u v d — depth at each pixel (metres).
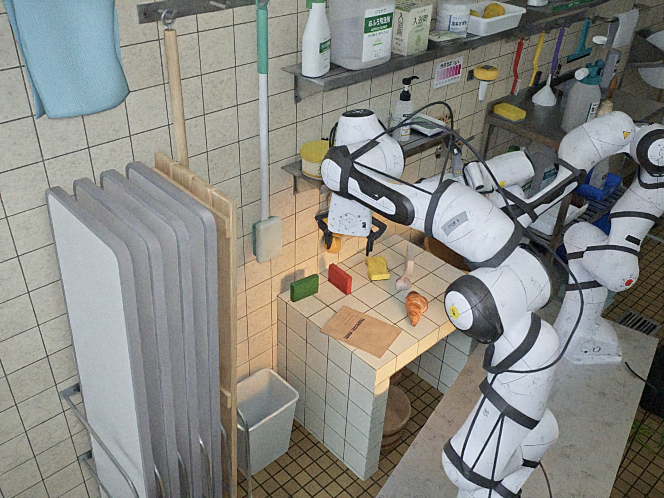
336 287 2.099
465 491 1.275
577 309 1.827
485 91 2.258
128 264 1.145
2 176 1.273
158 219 1.245
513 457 1.152
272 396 2.164
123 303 1.187
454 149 1.613
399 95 2.047
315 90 1.666
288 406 2.002
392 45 1.788
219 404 1.517
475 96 2.365
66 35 1.130
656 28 3.288
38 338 1.502
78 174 1.387
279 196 1.864
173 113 1.437
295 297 2.019
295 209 1.941
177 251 1.226
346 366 1.906
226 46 1.506
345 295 2.073
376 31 1.618
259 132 1.699
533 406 1.080
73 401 1.663
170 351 1.421
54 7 1.095
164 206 1.255
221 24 1.470
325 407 2.095
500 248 1.051
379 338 1.900
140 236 1.179
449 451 1.161
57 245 1.378
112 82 1.216
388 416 2.307
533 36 2.465
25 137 1.270
